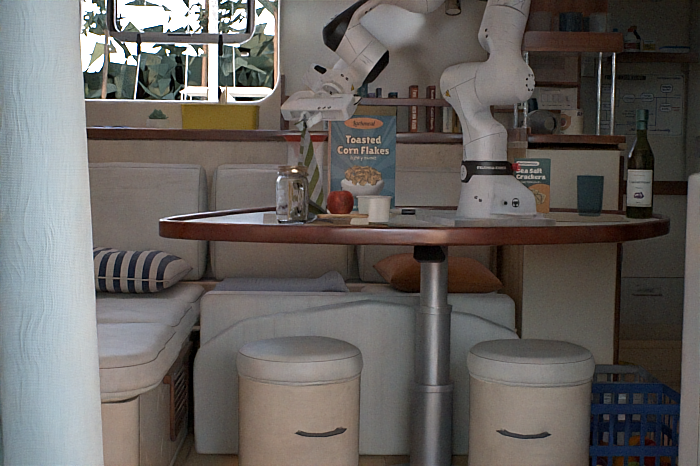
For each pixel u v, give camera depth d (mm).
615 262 3538
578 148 3503
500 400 2687
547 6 3733
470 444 2793
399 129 4245
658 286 5345
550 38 3538
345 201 2948
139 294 3537
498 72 2766
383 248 3880
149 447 2741
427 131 4152
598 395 3233
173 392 3095
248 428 2704
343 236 2519
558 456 2677
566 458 2687
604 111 5807
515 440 2675
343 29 2830
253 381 2683
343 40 2837
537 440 2665
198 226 2583
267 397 2658
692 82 5745
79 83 966
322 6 4203
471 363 2762
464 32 4224
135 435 2540
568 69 4119
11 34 926
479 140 2806
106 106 4209
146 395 2685
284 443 2653
